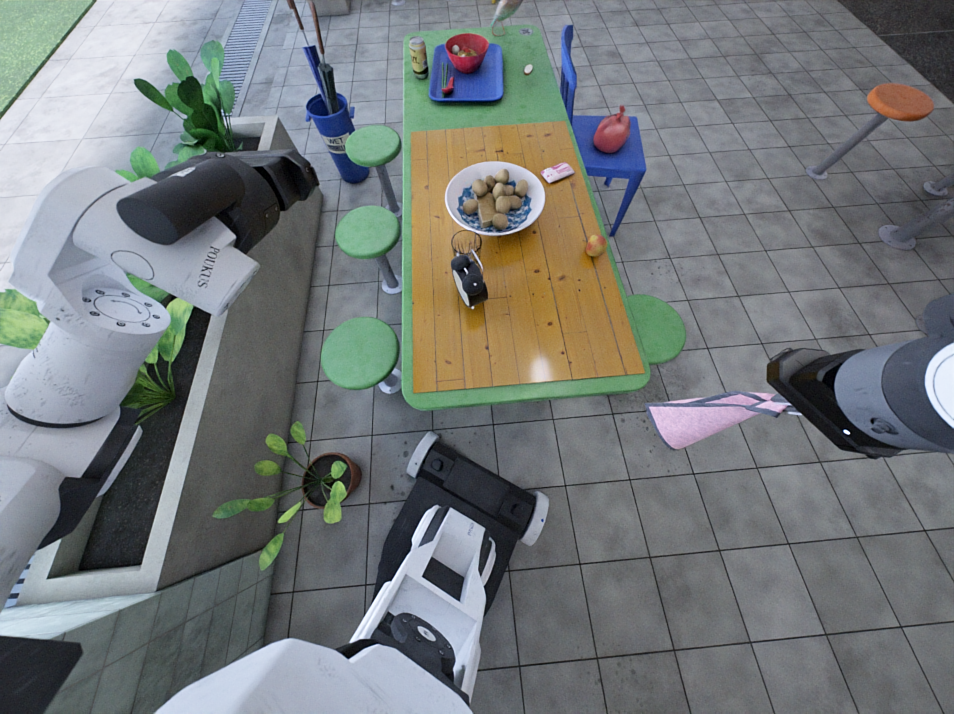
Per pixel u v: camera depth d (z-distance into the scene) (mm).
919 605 1150
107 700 665
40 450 272
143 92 1135
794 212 1902
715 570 1202
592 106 2342
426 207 962
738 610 1153
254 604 1106
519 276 856
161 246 232
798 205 1924
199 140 1129
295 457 1389
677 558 1219
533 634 1135
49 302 229
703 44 2649
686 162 2089
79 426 297
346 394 1499
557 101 1165
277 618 1165
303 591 1197
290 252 1567
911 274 1714
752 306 1652
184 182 224
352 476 1178
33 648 151
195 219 227
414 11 2952
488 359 762
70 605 755
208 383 1012
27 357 261
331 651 204
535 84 1210
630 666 1096
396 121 2309
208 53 1318
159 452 992
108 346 258
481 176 941
